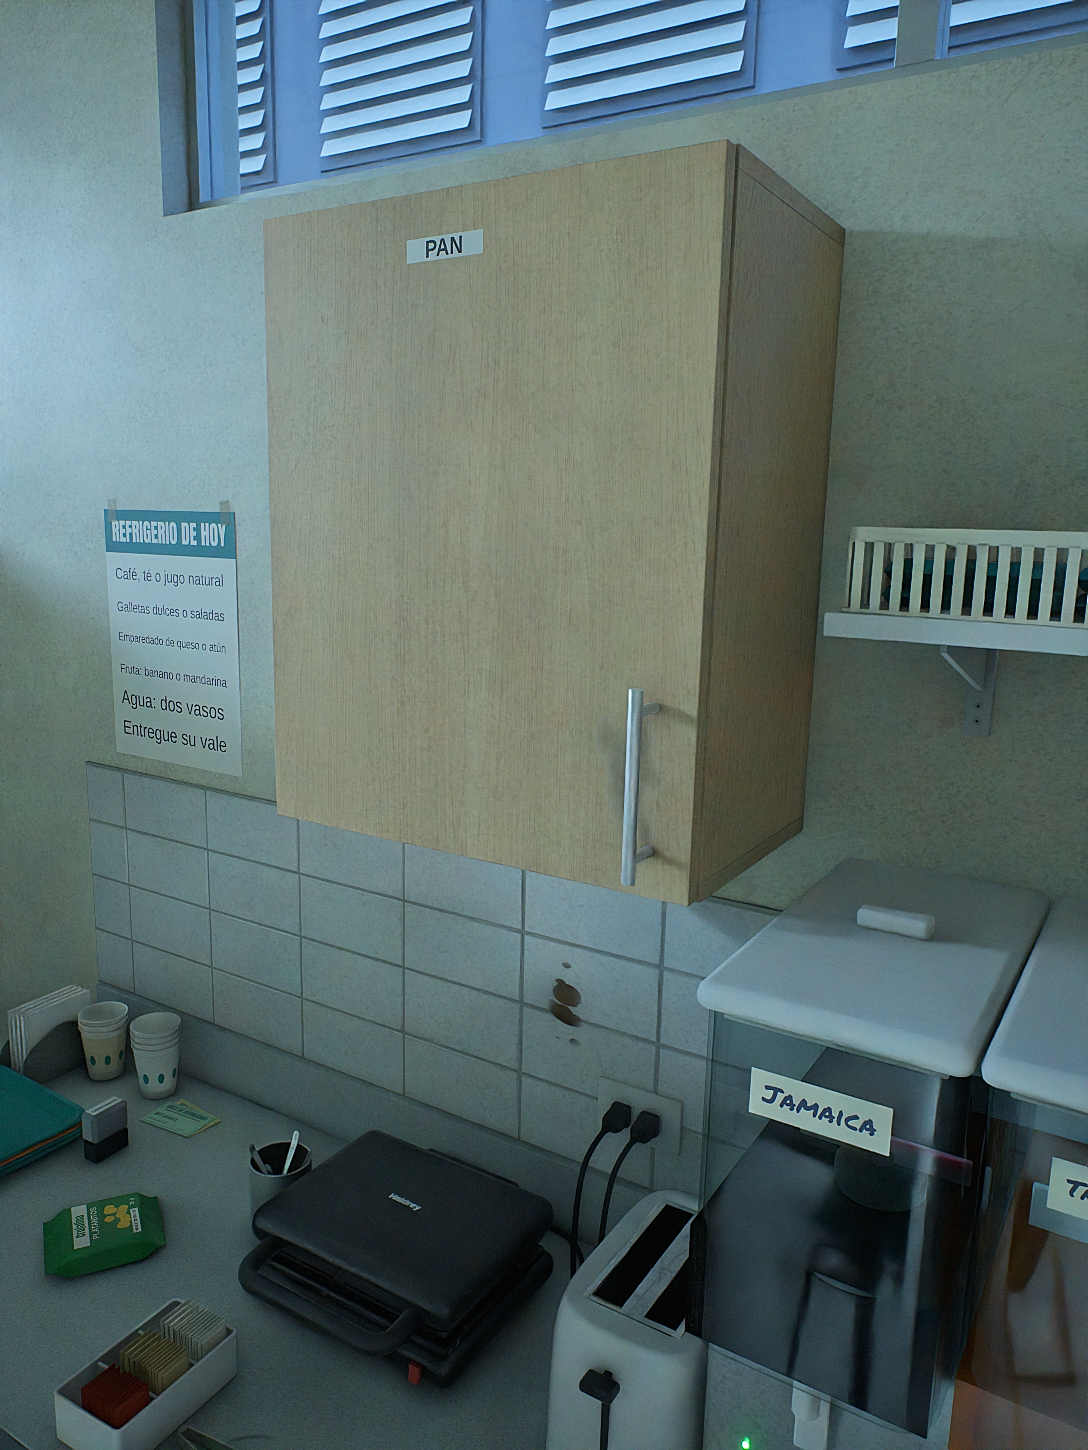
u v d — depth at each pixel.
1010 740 1.056
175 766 1.731
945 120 1.006
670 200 0.847
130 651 1.746
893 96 1.026
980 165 0.996
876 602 0.876
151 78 1.535
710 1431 0.931
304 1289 1.247
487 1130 1.481
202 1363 1.126
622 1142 1.367
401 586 1.047
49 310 1.729
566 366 0.917
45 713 1.897
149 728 1.750
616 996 1.339
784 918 0.914
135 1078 1.788
